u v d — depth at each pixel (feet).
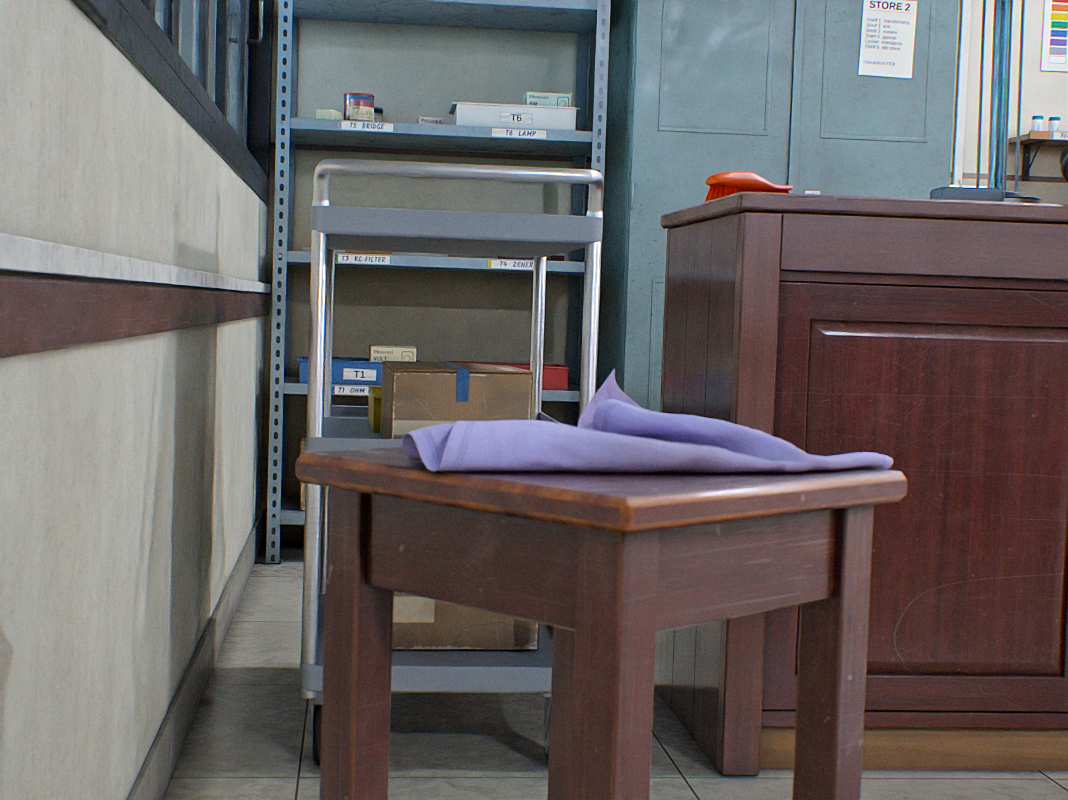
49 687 4.845
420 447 3.539
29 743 4.564
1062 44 16.404
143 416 6.826
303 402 15.816
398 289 15.847
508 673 8.197
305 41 15.603
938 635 8.521
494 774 8.273
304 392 14.497
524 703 9.770
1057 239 8.393
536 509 3.280
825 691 3.834
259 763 8.333
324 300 8.007
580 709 3.287
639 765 3.285
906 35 14.591
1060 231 8.392
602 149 14.641
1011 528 8.527
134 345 6.490
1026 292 8.460
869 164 14.636
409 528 3.676
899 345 8.400
